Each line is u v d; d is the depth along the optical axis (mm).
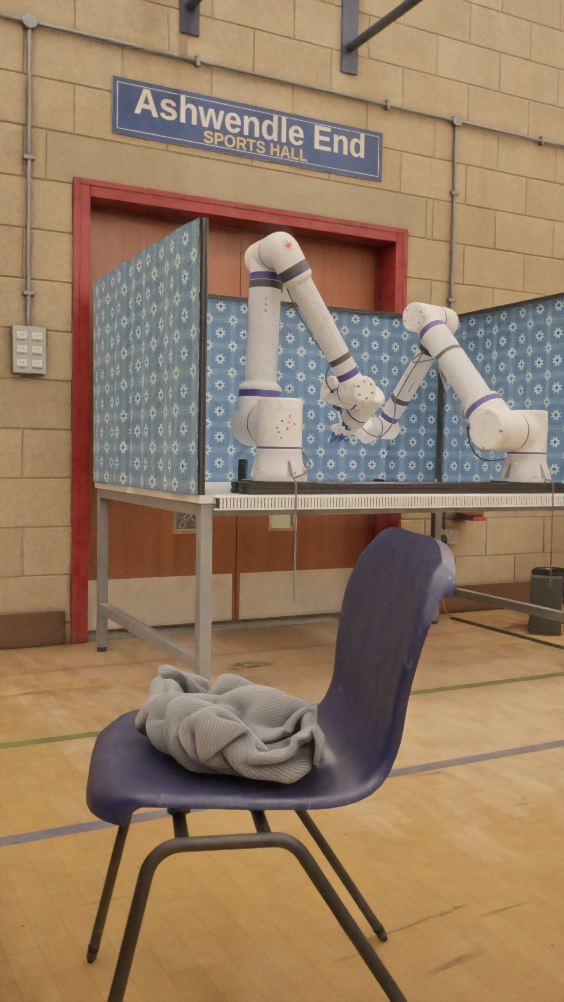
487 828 2220
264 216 4599
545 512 5604
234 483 3150
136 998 1504
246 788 1221
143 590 4606
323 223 4758
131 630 3646
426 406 4915
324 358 4609
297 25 4642
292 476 3096
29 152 4041
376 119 4889
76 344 4192
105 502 4073
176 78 4361
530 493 3580
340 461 4686
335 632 4648
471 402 3536
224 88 4477
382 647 1370
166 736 1293
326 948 1667
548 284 5514
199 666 2983
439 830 2203
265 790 1217
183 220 4562
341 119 4790
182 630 4623
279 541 4953
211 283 4687
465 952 1662
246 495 3015
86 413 4233
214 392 4357
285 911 1799
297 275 3157
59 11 4091
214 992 1525
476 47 5169
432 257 5108
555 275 5536
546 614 4140
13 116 4024
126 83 4242
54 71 4095
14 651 4078
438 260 5128
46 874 1938
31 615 4161
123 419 3628
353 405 3441
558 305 4149
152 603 4632
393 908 1819
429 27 5014
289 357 4521
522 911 1816
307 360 4562
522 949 1675
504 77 5273
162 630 4614
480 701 3379
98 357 3951
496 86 5250
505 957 1648
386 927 1745
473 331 4695
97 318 3977
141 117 4284
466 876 1964
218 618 4807
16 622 4131
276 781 1267
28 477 4143
